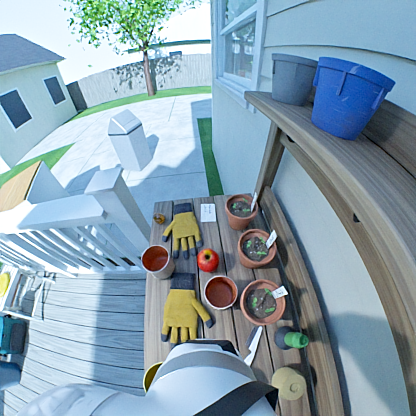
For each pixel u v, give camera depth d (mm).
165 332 332
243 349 312
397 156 111
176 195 1821
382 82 69
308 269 395
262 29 343
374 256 151
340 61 81
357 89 88
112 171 451
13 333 667
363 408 114
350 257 244
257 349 309
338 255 282
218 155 1900
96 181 420
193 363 70
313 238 369
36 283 1124
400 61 77
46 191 1158
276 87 207
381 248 71
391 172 99
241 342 323
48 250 821
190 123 3260
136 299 1121
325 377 200
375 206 75
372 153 120
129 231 633
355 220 146
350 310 230
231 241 505
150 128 3233
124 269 1126
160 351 312
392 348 118
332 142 126
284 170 488
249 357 295
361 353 175
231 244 498
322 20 153
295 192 440
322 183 254
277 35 302
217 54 1095
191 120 3390
